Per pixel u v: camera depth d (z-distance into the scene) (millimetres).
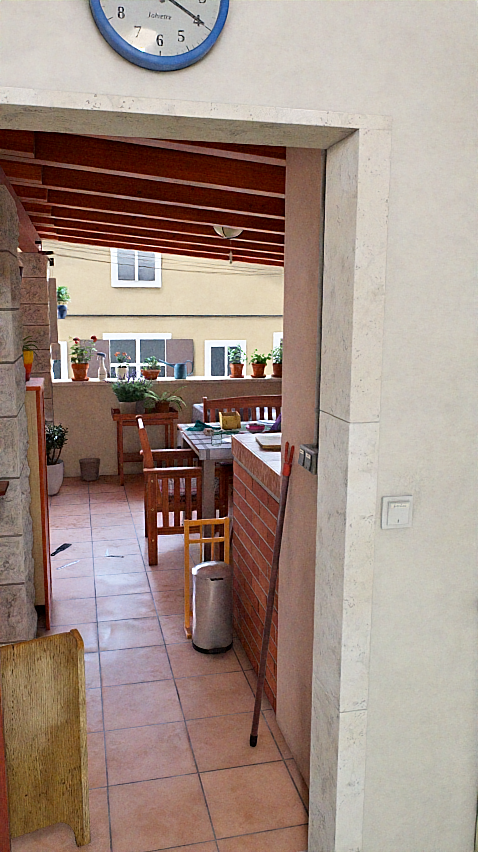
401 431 1669
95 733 2666
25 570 2995
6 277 2756
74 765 2055
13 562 2950
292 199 2332
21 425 2942
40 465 3359
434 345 1652
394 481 1688
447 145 1575
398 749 1823
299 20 1454
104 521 5276
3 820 1825
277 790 2359
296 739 2489
